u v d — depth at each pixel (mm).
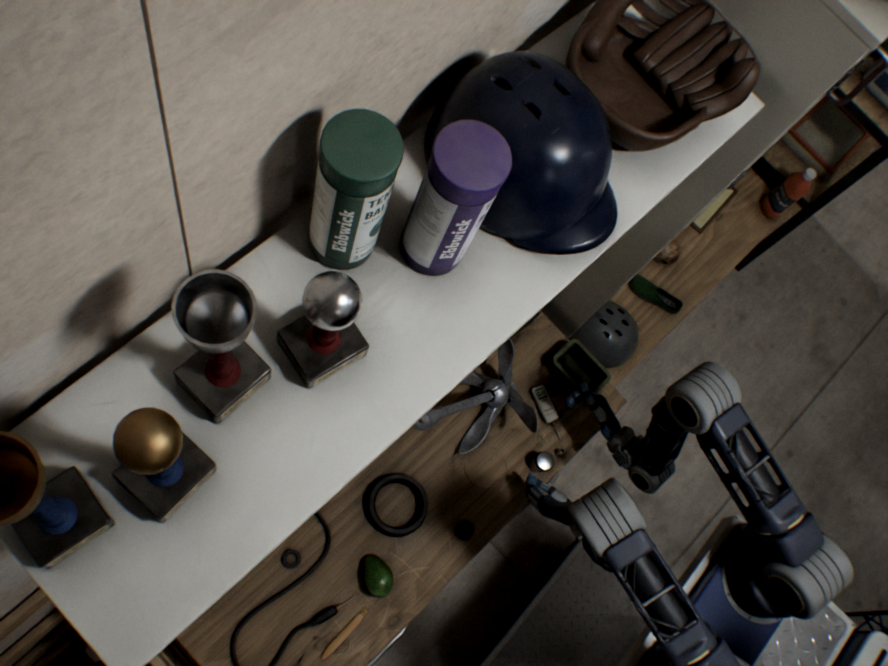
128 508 833
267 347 912
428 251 916
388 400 922
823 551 1446
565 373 1904
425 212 857
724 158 1321
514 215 960
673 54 1098
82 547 814
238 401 866
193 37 581
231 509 854
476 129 802
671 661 1341
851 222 3422
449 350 954
